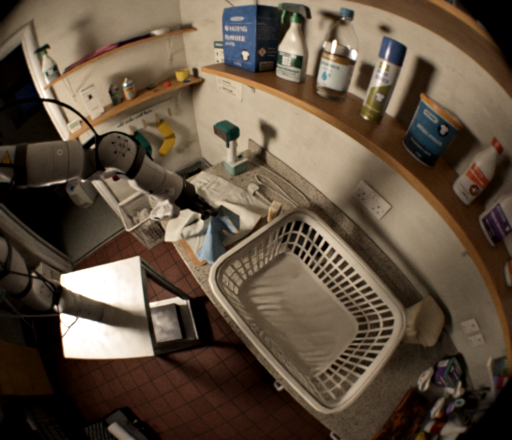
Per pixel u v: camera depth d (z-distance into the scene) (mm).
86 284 617
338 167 650
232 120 1042
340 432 324
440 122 175
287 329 572
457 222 185
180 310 1285
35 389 515
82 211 1973
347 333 545
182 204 431
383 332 526
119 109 806
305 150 743
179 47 888
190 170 1777
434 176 242
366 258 698
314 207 839
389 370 434
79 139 909
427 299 422
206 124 1336
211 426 886
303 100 355
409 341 441
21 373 489
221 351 1249
